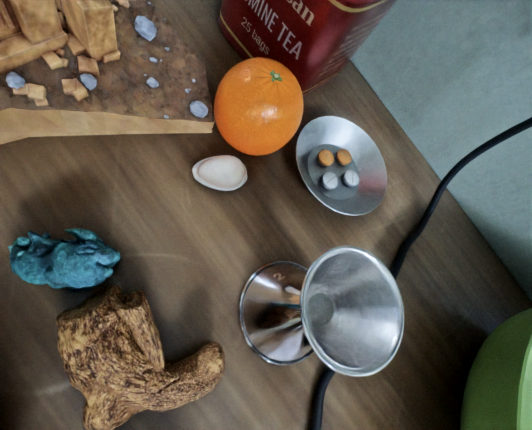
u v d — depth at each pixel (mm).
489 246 302
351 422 193
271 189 224
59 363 146
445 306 255
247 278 196
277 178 229
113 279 166
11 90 148
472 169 281
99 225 172
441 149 293
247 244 203
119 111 174
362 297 153
